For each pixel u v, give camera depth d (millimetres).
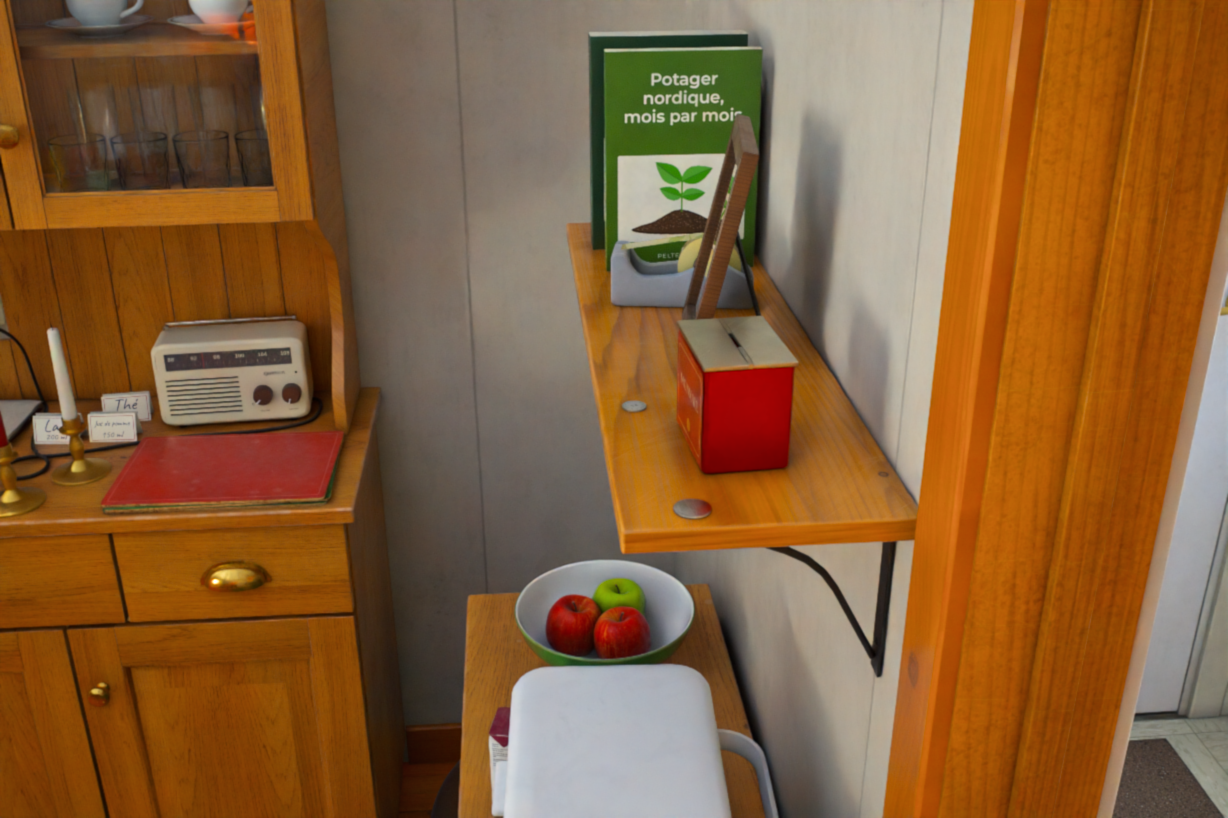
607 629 1564
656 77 1307
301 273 2052
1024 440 748
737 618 1691
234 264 2037
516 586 2376
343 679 1885
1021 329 717
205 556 1778
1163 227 687
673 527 860
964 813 870
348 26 1926
